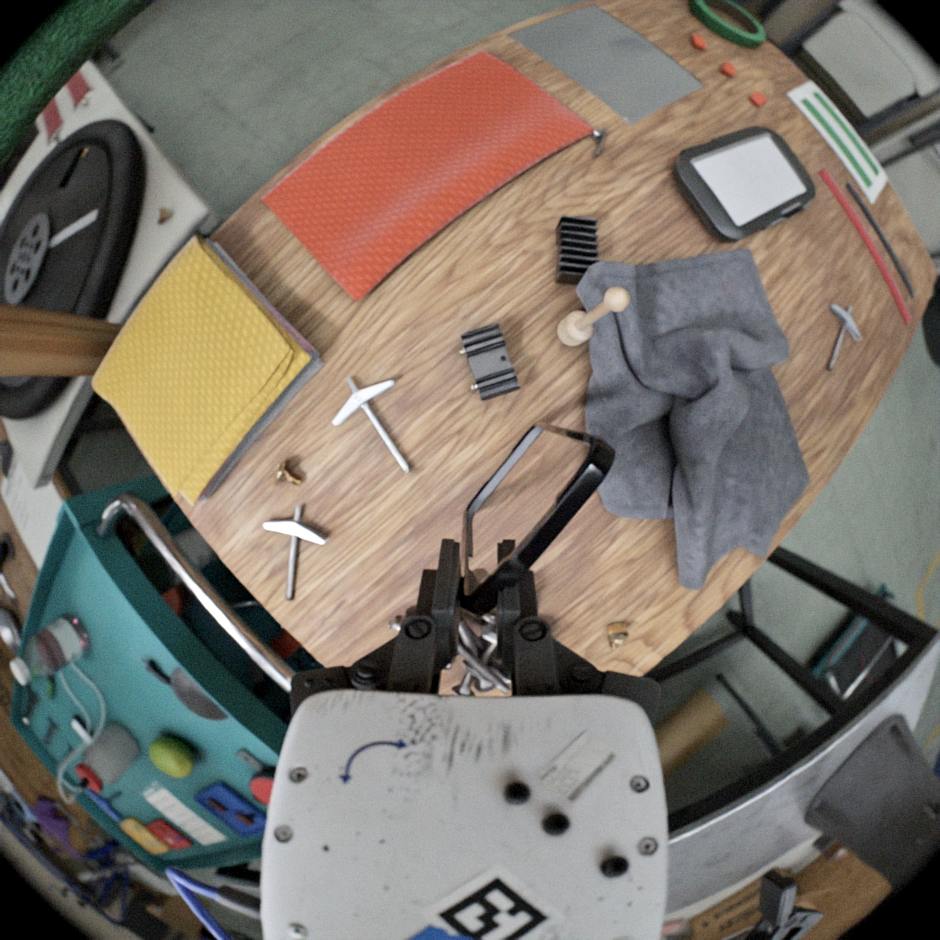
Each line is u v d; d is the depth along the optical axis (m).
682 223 0.287
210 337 0.269
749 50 0.251
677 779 1.320
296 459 0.309
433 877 0.059
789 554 0.814
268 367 0.269
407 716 0.101
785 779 0.332
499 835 0.069
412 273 0.294
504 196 0.286
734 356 0.263
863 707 0.346
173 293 0.254
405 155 0.279
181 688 0.360
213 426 0.277
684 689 1.255
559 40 0.262
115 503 0.329
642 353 0.282
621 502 0.296
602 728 0.095
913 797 0.172
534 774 0.084
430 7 0.951
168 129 1.000
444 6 0.951
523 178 0.284
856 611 0.551
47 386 0.359
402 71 1.002
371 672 0.125
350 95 1.013
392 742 0.093
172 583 0.490
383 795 0.078
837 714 0.371
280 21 0.938
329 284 0.294
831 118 0.257
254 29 0.938
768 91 0.261
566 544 0.318
